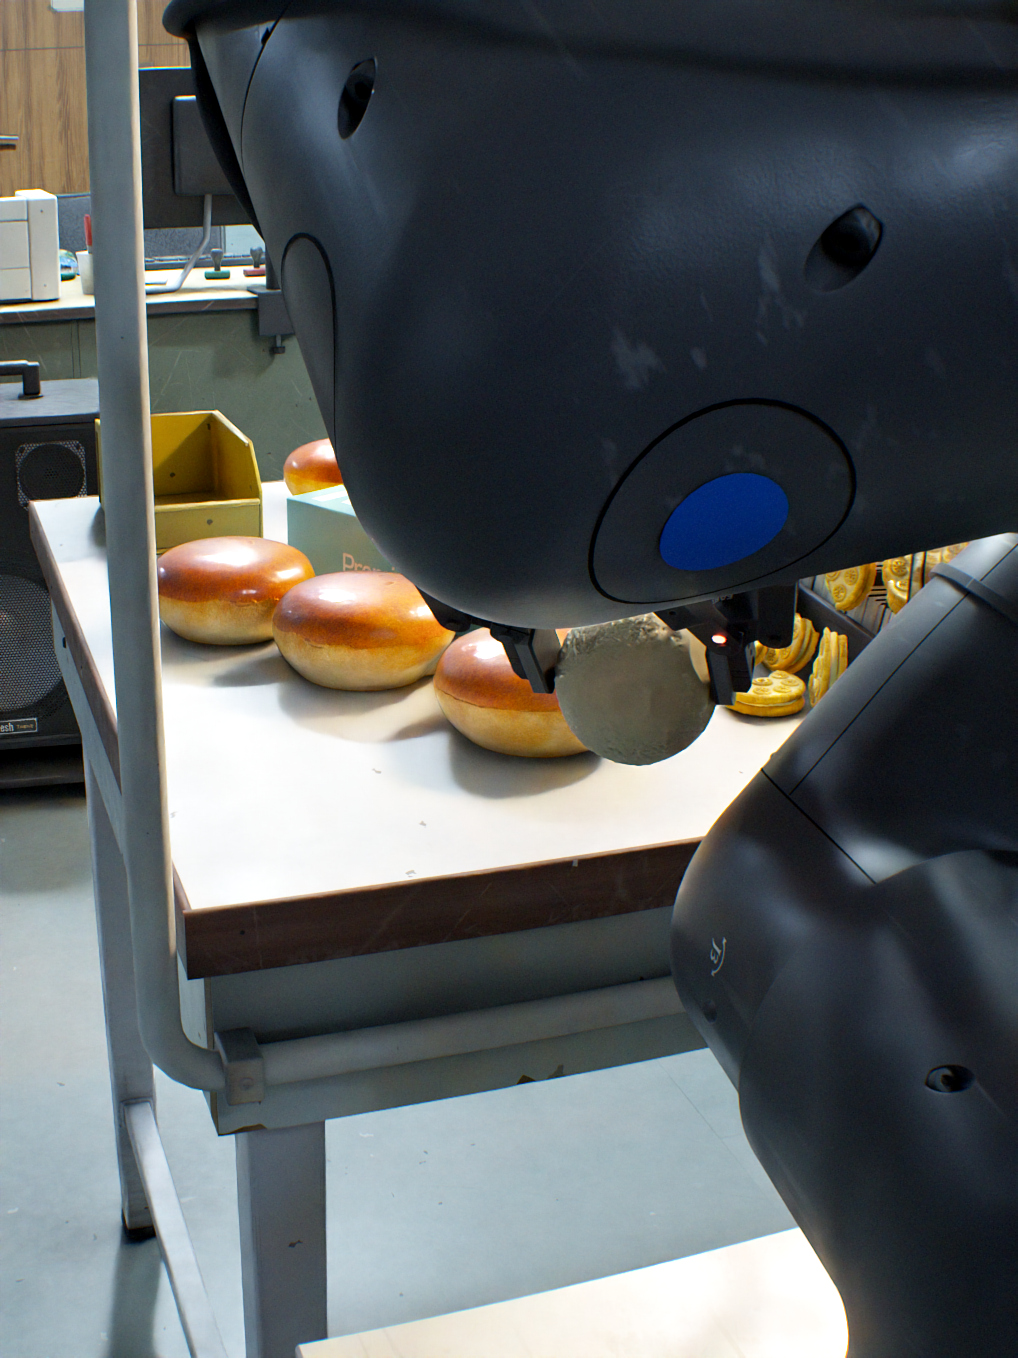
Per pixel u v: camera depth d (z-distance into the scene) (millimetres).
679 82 213
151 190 2750
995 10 221
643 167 209
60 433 2329
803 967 444
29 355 2653
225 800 776
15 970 2065
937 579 516
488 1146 1701
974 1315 333
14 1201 1616
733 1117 1732
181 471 1331
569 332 209
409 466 224
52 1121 1752
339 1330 1433
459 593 240
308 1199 777
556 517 221
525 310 210
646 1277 631
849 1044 410
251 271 2966
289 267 259
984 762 466
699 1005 515
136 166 548
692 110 211
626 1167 1657
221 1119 724
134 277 560
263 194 273
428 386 218
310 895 683
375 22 244
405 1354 594
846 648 848
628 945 750
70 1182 1648
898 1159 373
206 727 864
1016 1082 357
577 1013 727
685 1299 617
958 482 233
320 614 898
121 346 567
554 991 748
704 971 508
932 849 462
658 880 726
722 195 208
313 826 748
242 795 781
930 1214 354
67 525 1269
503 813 758
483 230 213
